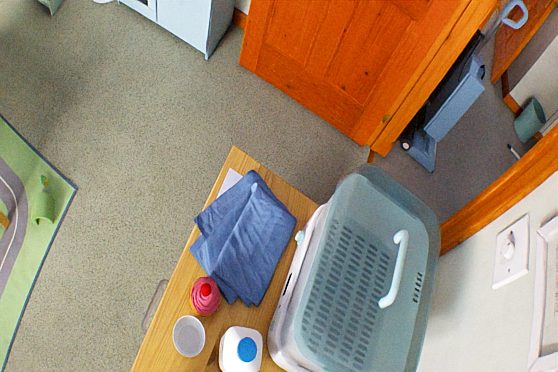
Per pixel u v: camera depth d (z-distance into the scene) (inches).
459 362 19.76
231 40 80.46
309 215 31.84
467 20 46.77
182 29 72.29
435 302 26.43
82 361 49.74
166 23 73.21
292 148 74.22
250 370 21.09
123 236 59.43
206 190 66.49
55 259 54.19
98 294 54.66
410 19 52.10
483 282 20.83
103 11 75.19
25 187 56.37
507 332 16.17
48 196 54.95
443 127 72.17
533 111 91.40
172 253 60.83
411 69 58.18
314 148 75.57
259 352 21.64
